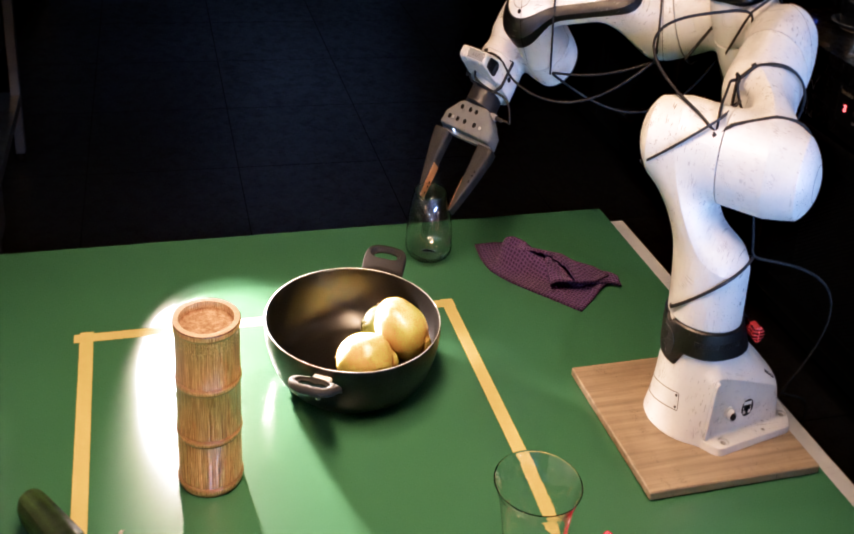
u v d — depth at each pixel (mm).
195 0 6074
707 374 1486
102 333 1674
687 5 1750
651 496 1422
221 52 5332
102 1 5930
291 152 4332
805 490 1467
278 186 4049
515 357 1699
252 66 5187
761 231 3387
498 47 1944
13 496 1346
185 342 1296
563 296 1870
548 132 4719
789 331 3255
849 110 2886
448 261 1956
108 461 1416
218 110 4666
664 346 1522
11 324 1678
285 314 1666
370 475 1429
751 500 1441
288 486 1399
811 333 3148
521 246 1969
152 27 5597
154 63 5124
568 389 1633
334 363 1644
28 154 4136
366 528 1342
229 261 1898
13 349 1620
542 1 1823
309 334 1693
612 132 4460
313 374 1480
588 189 4227
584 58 4967
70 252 1886
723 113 1410
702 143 1404
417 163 4327
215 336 1292
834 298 3043
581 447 1513
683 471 1463
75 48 5228
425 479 1430
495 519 1373
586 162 4460
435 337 1625
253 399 1555
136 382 1570
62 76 4887
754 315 3470
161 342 1664
